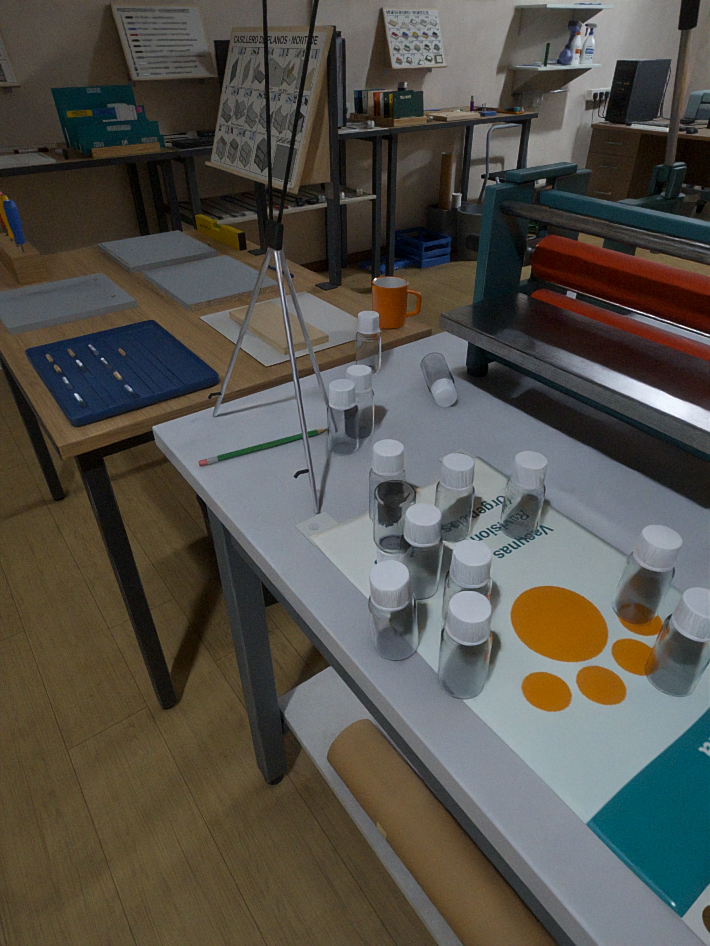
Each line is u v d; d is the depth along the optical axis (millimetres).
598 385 656
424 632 539
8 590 1796
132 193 3221
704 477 723
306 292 1522
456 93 4151
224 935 1108
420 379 930
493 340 755
